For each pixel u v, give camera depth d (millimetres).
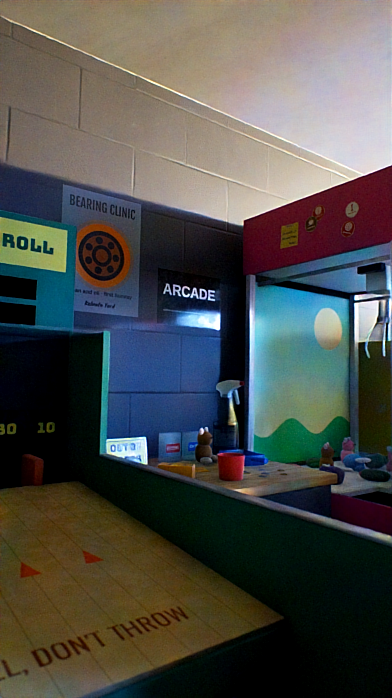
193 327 1932
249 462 1652
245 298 2103
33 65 1596
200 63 1757
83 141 1690
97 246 1702
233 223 2082
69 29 1597
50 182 1613
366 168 2587
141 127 1832
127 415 1742
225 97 1966
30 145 1579
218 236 2030
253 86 1888
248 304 1992
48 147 1614
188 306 1921
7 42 1549
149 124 1853
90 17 1542
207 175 2010
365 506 1506
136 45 1668
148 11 1512
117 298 1739
